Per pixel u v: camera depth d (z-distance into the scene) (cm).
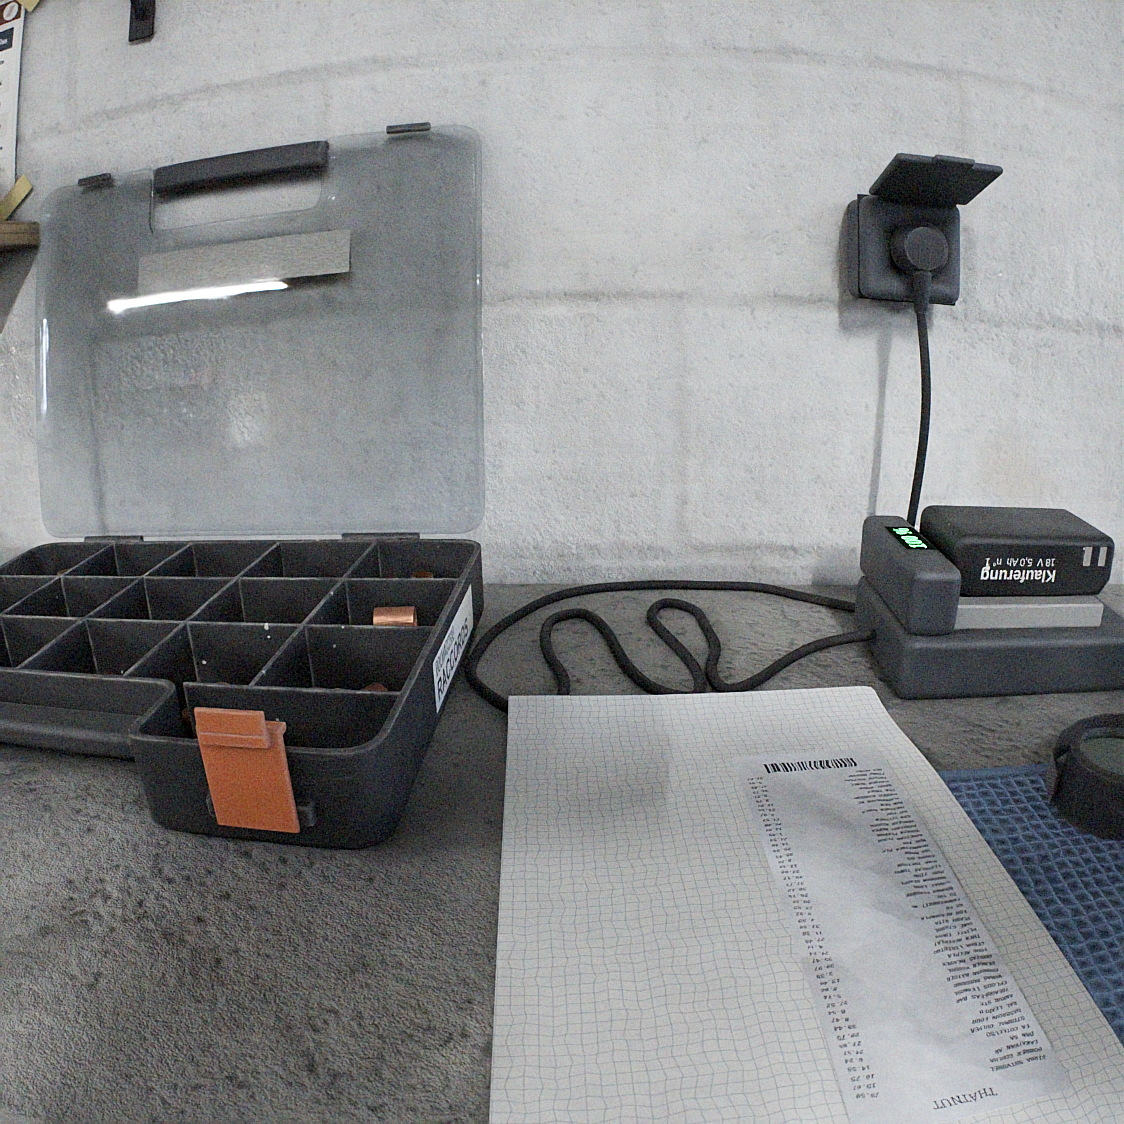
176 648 48.3
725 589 68.5
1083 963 26.6
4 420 70.3
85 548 66.7
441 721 49.2
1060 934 28.4
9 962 27.8
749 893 33.3
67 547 66.8
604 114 59.6
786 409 65.9
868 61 56.2
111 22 58.0
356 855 37.1
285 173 62.5
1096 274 59.6
